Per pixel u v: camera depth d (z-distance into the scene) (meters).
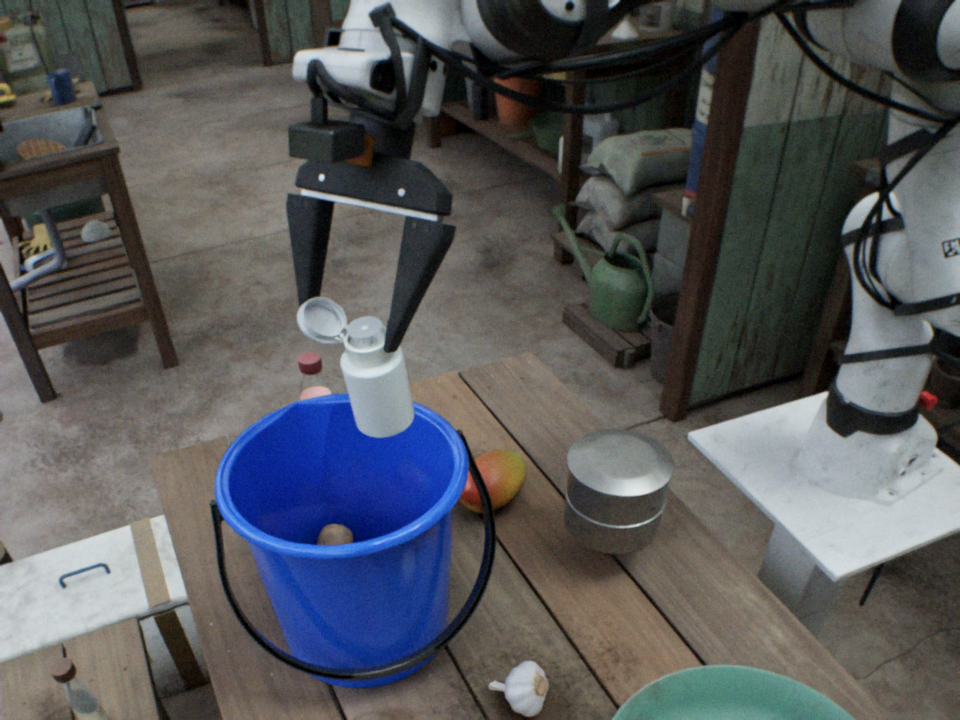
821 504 1.104
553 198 3.848
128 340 3.052
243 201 4.010
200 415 2.666
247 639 1.030
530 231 3.580
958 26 0.609
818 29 0.729
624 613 1.034
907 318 0.978
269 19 5.827
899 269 0.895
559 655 0.991
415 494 1.004
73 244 3.089
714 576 1.072
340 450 0.986
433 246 0.624
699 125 2.493
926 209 0.820
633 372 2.732
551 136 3.566
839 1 0.656
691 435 1.227
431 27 0.571
